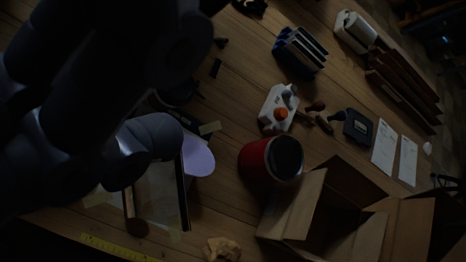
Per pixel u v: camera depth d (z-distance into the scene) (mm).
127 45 57
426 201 683
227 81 686
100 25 62
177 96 504
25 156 57
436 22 2676
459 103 3471
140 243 541
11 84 66
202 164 564
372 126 907
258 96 723
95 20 68
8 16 471
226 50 696
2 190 53
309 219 546
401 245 694
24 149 57
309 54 736
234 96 689
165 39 56
